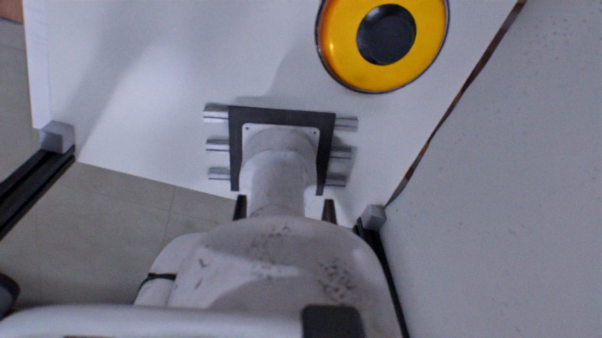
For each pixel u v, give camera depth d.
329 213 0.141
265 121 0.563
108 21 0.495
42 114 0.576
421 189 0.623
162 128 0.594
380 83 0.399
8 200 0.474
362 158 0.642
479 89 0.540
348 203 0.704
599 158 0.340
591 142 0.352
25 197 0.494
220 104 0.572
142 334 0.063
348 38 0.369
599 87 0.359
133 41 0.511
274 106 0.577
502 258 0.411
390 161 0.648
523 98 0.454
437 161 0.591
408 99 0.577
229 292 0.092
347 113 0.588
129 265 1.853
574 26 0.408
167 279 0.332
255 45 0.520
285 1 0.487
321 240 0.109
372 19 0.354
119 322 0.064
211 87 0.555
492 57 0.536
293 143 0.529
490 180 0.463
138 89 0.553
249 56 0.529
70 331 0.067
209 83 0.551
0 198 0.478
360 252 0.113
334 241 0.111
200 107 0.574
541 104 0.424
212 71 0.540
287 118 0.561
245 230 0.111
